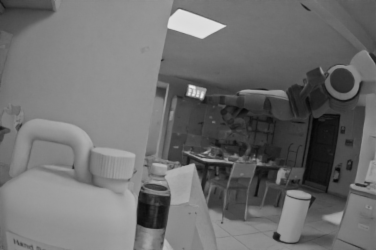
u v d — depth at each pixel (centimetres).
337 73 33.3
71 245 17.4
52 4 65.4
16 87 69.8
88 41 79.7
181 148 589.9
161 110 810.4
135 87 88.8
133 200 25.0
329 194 536.6
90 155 21.9
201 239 106.1
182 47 361.0
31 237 16.5
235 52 342.0
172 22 266.2
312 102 35.7
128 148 89.6
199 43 330.5
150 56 90.1
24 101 71.7
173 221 93.6
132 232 20.2
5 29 64.2
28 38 69.5
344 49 229.0
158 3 89.2
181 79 624.5
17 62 68.8
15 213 16.2
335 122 577.2
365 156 184.5
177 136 583.0
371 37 173.3
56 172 22.5
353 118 504.8
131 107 88.8
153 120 801.6
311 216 349.6
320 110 36.9
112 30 82.9
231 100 42.7
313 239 253.3
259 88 564.5
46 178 19.8
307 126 647.4
